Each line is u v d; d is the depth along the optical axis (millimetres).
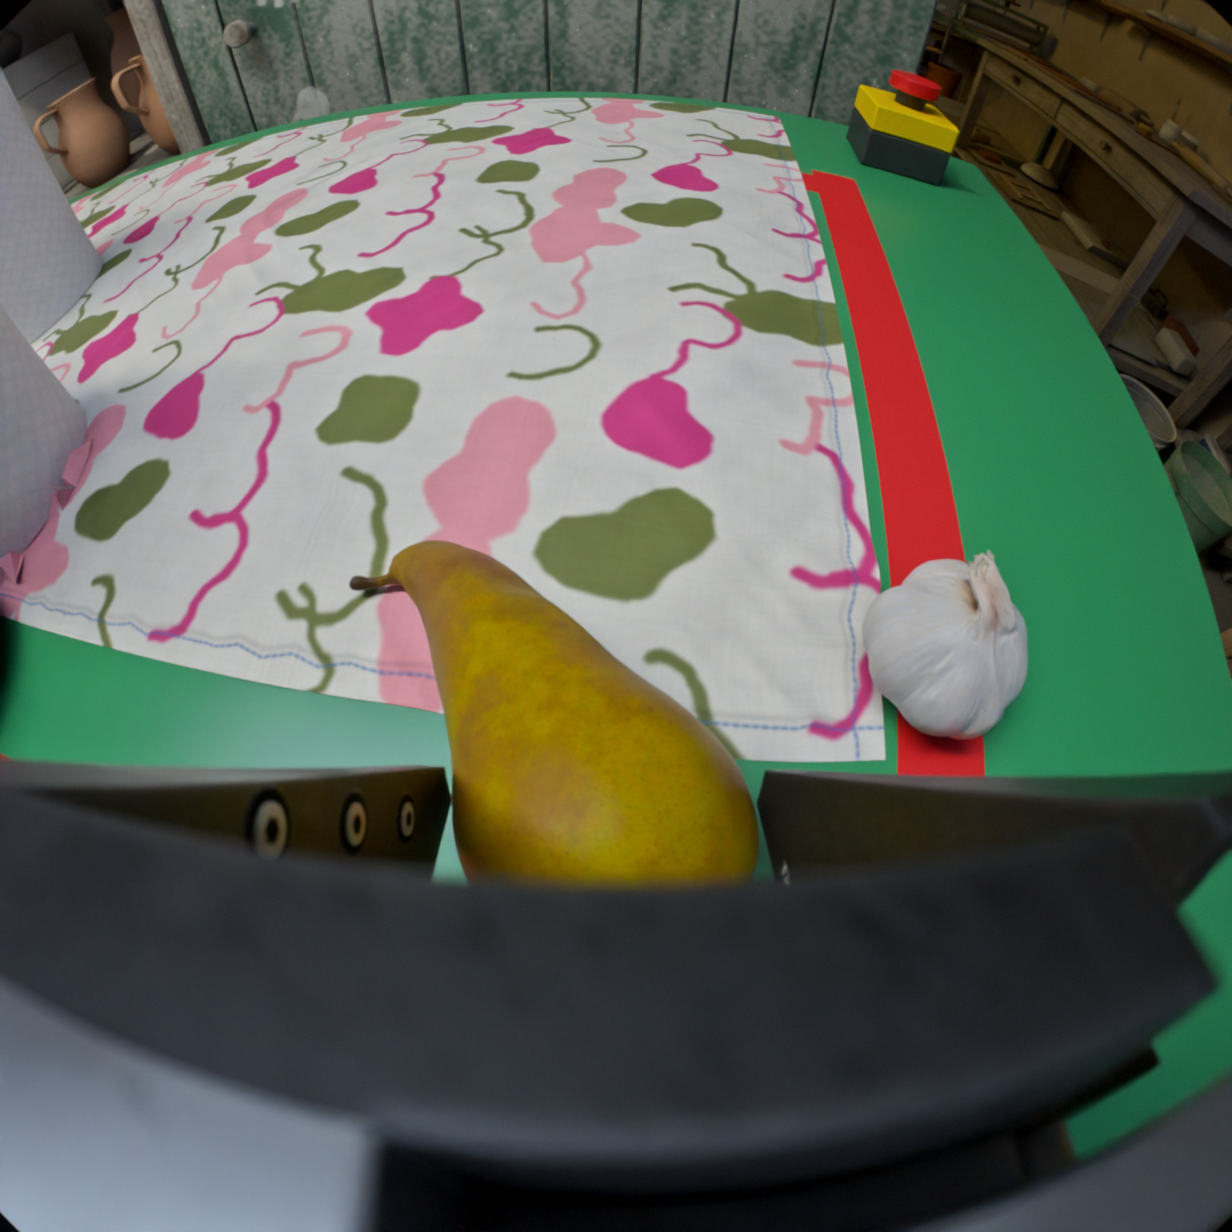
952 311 250
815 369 219
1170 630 176
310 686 160
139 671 160
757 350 222
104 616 167
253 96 416
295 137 364
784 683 164
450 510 186
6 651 159
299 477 192
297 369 217
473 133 333
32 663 158
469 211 272
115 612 168
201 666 161
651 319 229
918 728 142
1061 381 234
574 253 251
